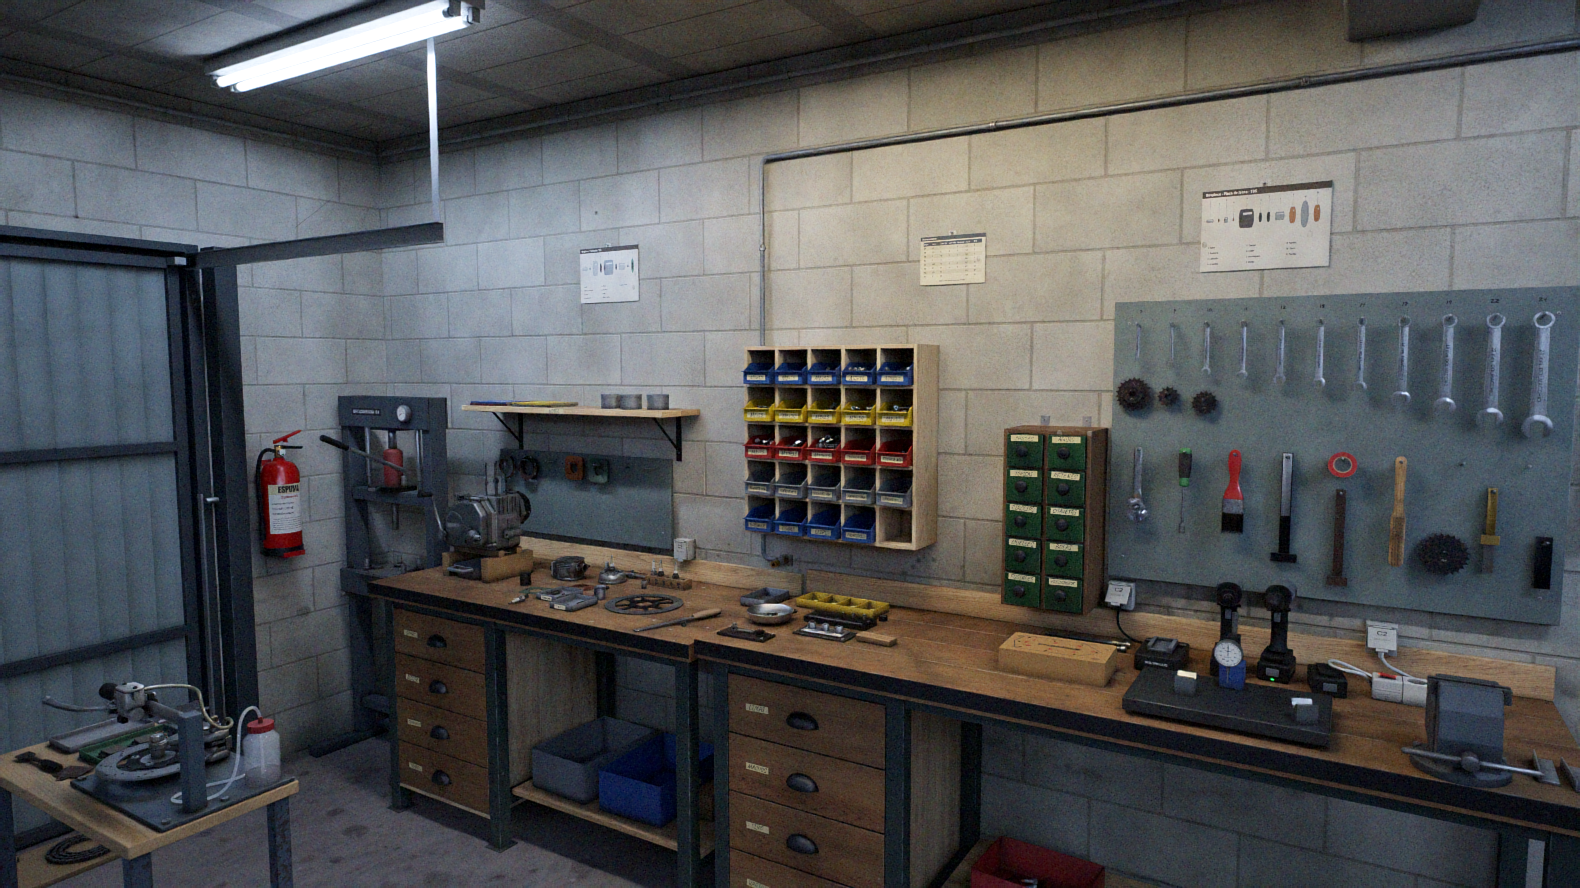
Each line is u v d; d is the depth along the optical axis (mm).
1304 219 2326
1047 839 2800
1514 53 2073
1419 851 2300
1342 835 2386
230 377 3618
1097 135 2576
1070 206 2629
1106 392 2614
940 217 2835
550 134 3659
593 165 3553
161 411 3555
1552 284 2086
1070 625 2696
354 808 3506
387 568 4013
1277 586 2263
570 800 3142
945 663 2407
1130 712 2064
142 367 3488
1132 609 2620
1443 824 2269
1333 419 2303
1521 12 2080
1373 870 2355
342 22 2689
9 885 1928
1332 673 2163
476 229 3922
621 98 3457
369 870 3074
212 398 3626
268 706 3903
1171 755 2013
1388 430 2244
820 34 2856
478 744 3221
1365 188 2258
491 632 3143
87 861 3099
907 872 2406
